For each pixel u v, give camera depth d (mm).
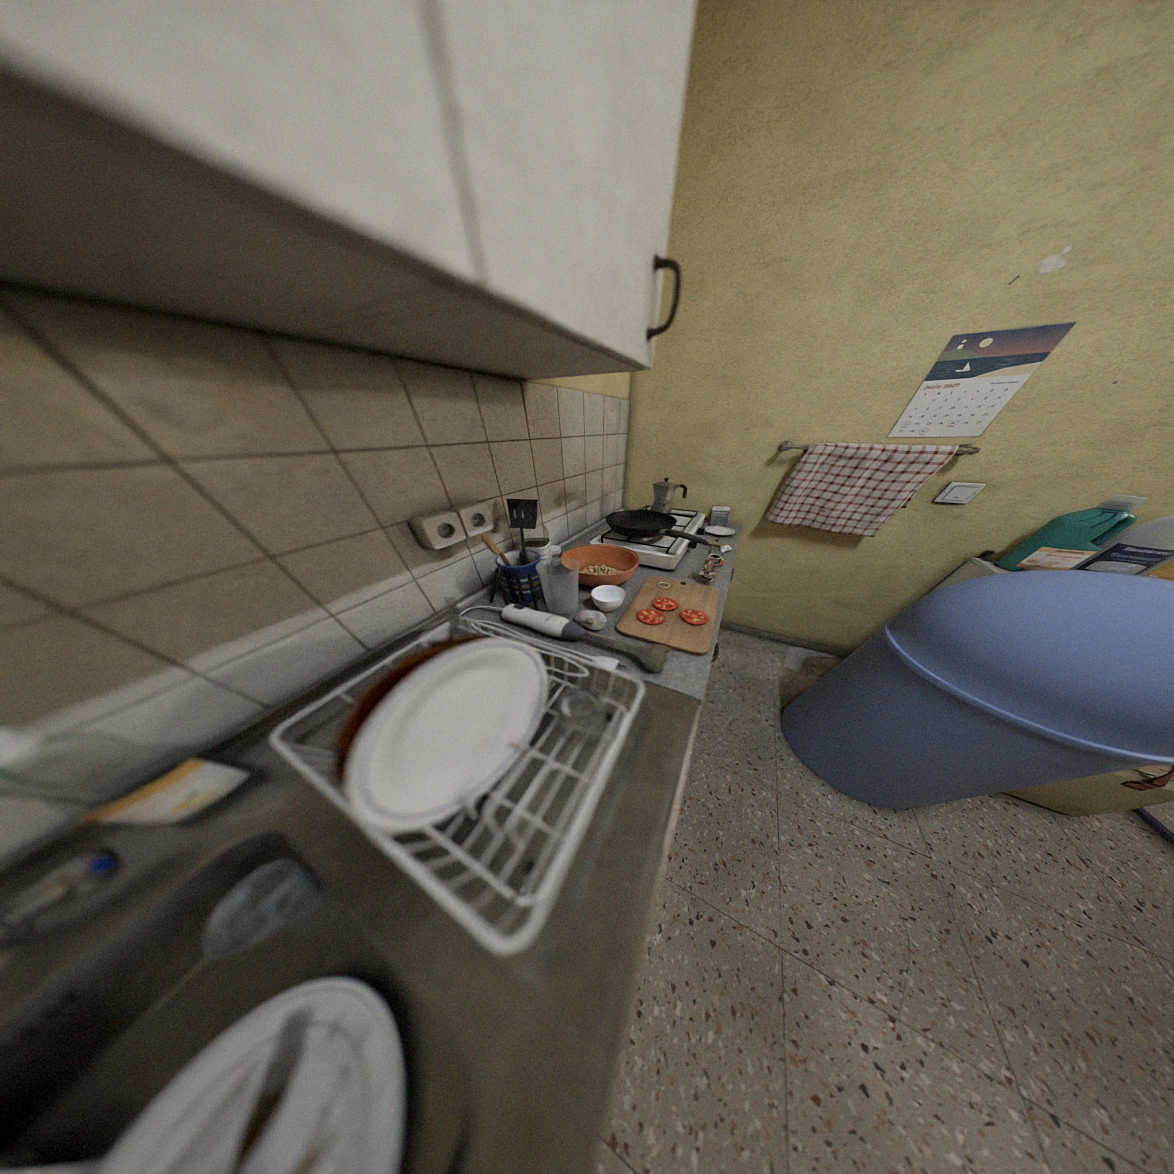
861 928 699
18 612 247
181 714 353
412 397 457
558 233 257
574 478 977
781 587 1404
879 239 691
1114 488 782
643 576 844
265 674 413
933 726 658
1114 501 757
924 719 668
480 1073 197
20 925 238
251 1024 270
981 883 766
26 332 215
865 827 874
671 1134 497
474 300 237
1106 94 507
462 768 318
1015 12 497
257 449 333
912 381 811
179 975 300
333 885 279
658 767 373
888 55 560
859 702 809
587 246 293
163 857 297
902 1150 485
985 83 540
